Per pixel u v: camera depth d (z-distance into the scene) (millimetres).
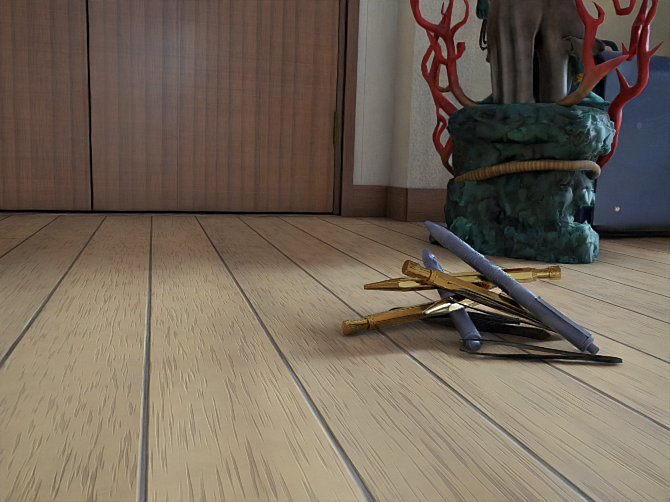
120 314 454
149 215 1139
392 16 1211
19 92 1057
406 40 1172
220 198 1172
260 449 254
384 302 520
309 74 1182
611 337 437
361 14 1195
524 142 756
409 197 1173
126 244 789
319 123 1201
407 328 442
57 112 1077
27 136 1071
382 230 1033
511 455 256
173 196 1149
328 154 1214
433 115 1168
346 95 1202
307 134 1198
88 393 306
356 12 1184
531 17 769
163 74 1113
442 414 295
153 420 278
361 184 1245
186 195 1155
